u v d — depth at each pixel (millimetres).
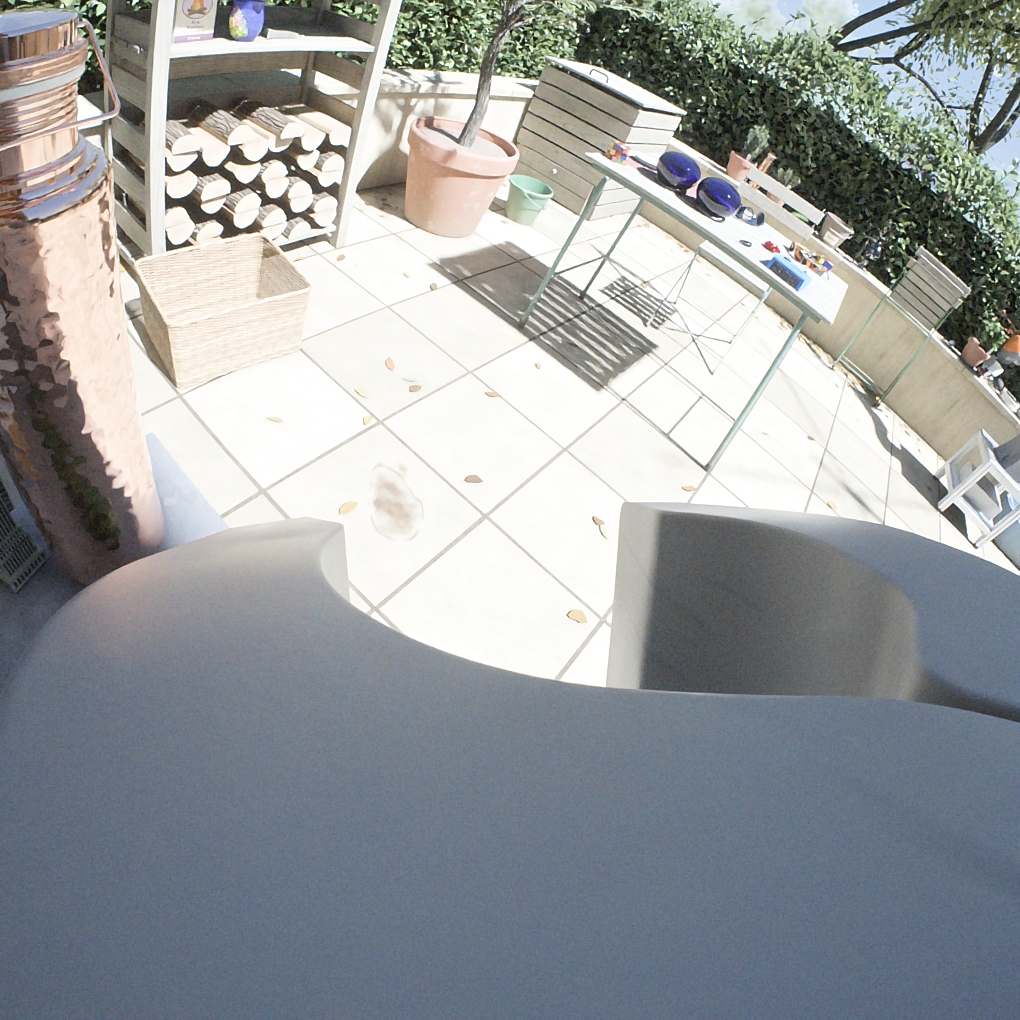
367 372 1688
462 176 2124
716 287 3162
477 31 2667
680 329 2594
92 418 197
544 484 1641
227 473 1306
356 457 1474
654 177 1630
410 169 2207
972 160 2470
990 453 2273
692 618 73
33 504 214
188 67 1343
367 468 1464
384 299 1954
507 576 1403
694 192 1707
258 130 1502
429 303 2025
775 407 2462
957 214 2612
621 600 103
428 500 1467
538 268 2486
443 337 1921
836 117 2752
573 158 2923
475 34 2838
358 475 1440
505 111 2823
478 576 1375
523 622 1336
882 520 2226
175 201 1447
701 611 72
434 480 1515
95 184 142
